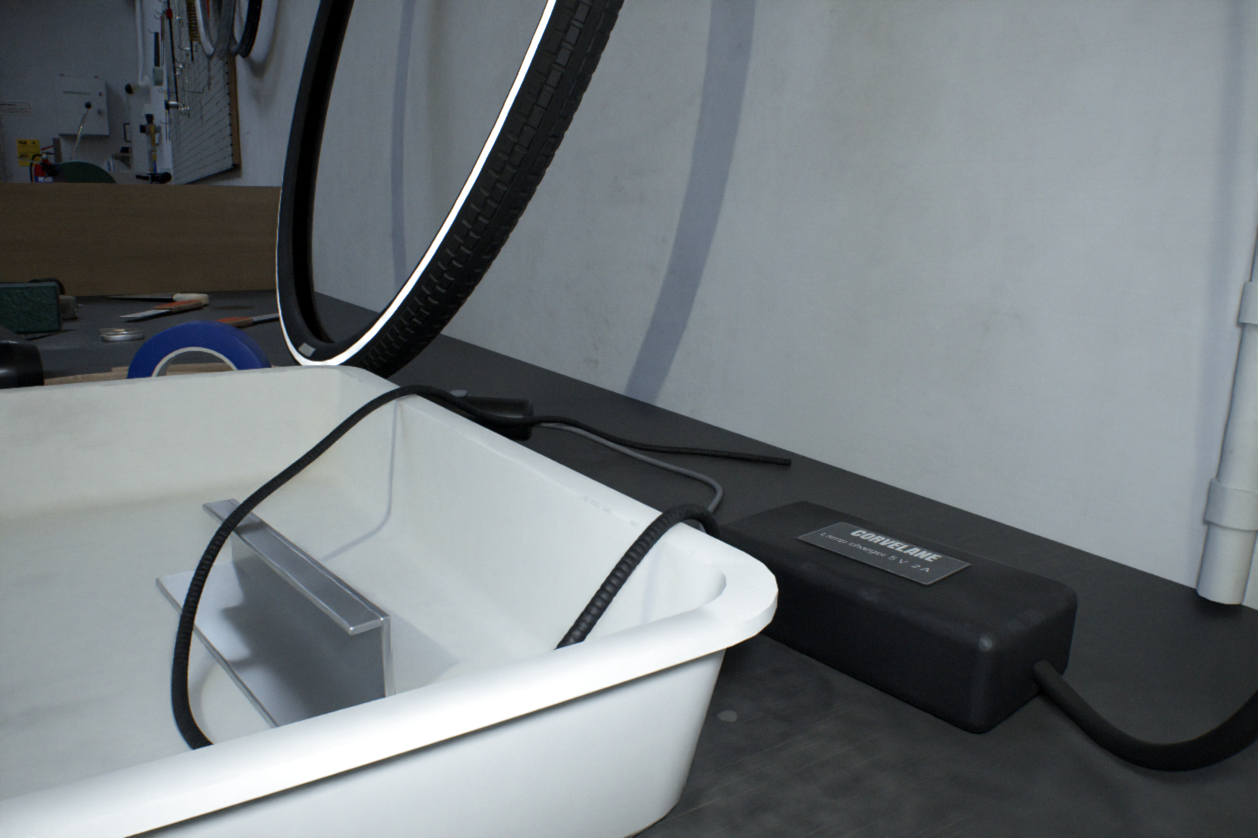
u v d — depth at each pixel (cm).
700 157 57.6
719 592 19.2
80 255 144.2
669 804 18.9
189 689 23.7
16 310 71.8
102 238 145.5
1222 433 32.0
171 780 11.5
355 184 129.4
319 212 150.8
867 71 44.8
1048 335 37.8
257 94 192.1
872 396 47.0
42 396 37.3
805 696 25.0
